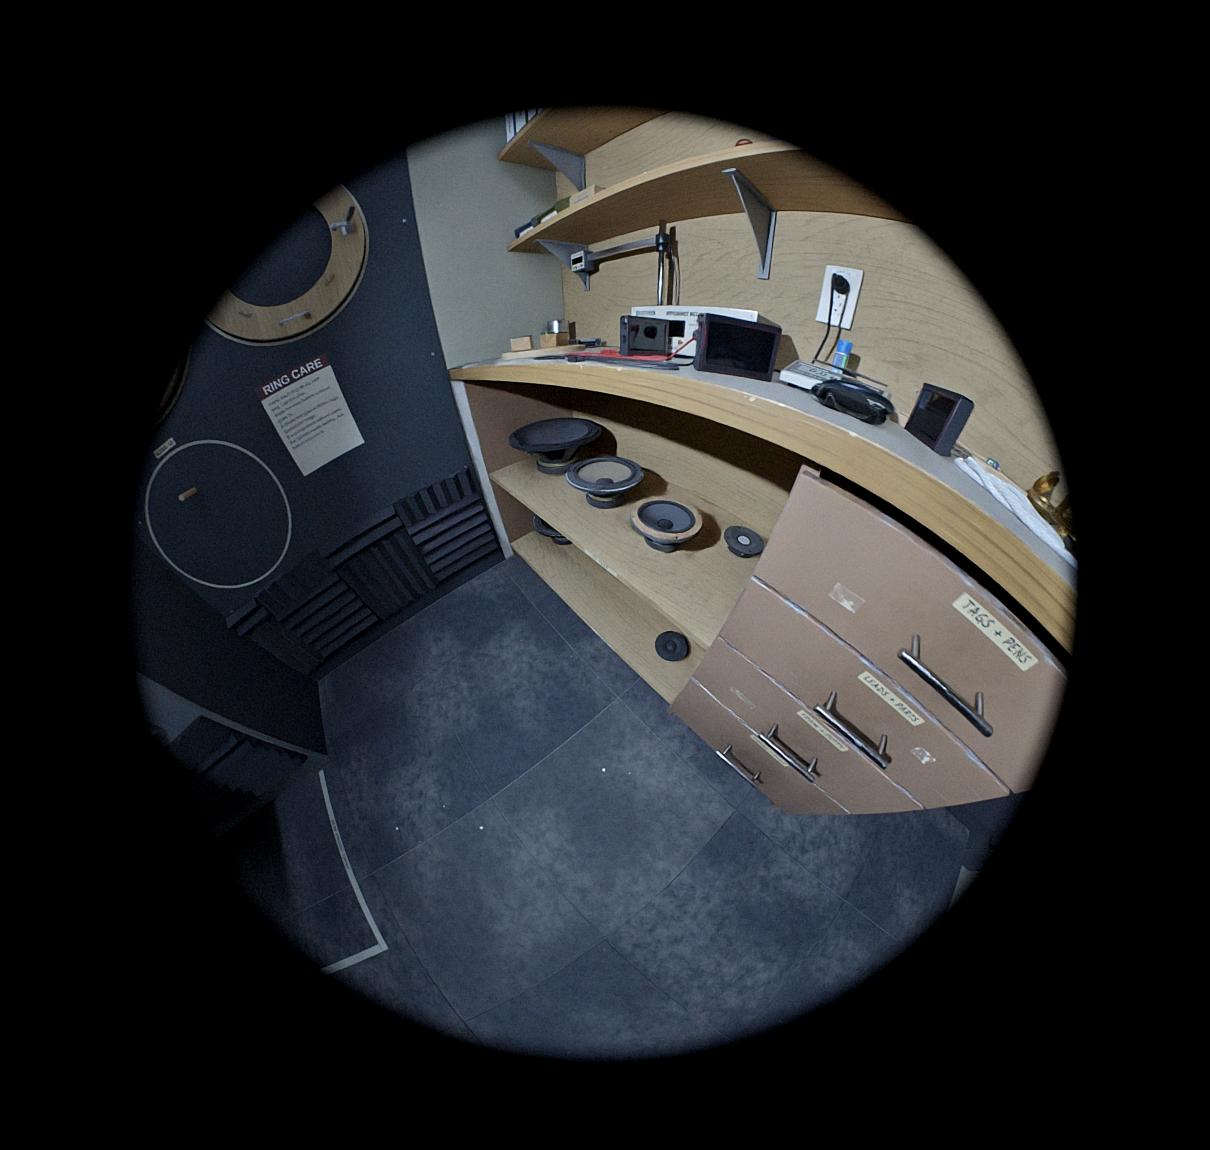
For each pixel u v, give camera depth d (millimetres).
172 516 232
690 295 443
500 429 856
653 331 351
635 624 904
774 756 424
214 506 328
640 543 642
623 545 638
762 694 377
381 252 298
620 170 270
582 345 536
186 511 263
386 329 445
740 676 401
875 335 246
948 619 128
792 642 288
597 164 275
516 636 989
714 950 326
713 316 202
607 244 458
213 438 261
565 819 595
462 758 696
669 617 513
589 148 233
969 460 130
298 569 597
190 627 295
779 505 595
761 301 353
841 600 214
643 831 569
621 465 733
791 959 260
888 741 210
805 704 316
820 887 380
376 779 614
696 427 657
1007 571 73
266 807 437
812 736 321
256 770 378
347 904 327
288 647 646
